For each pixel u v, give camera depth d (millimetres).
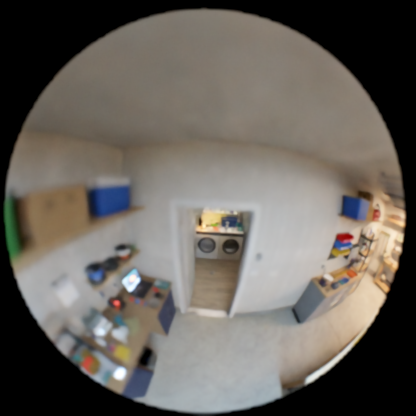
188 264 1763
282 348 695
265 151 1000
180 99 426
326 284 929
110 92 236
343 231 1014
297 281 1276
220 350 927
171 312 1375
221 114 572
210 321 1496
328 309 887
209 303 1910
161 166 1149
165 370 504
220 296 2091
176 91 359
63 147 376
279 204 1095
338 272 1043
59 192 304
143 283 1324
